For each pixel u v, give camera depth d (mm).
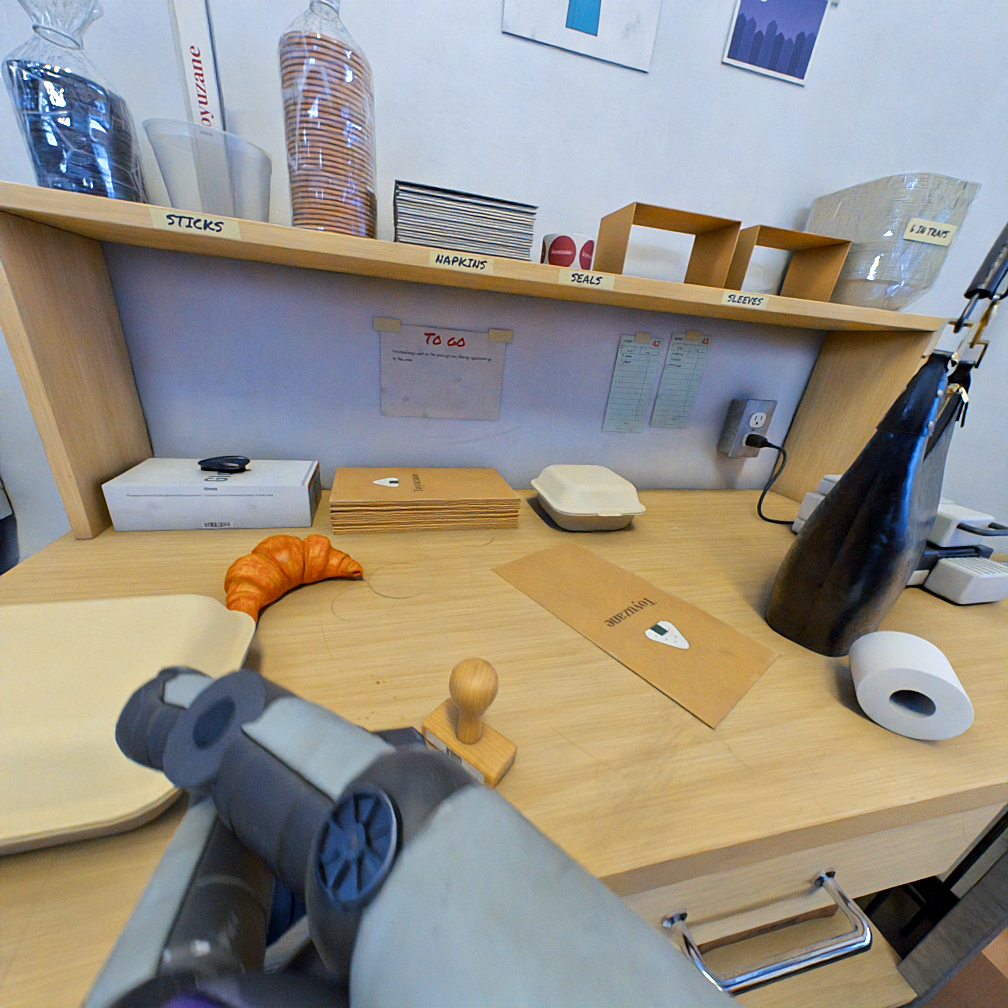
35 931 190
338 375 642
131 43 464
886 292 631
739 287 593
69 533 502
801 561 412
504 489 634
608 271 575
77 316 474
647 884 243
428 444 719
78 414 472
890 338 709
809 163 678
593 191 622
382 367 650
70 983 177
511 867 69
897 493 352
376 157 548
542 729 306
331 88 416
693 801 268
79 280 478
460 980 56
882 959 716
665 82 589
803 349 816
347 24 495
